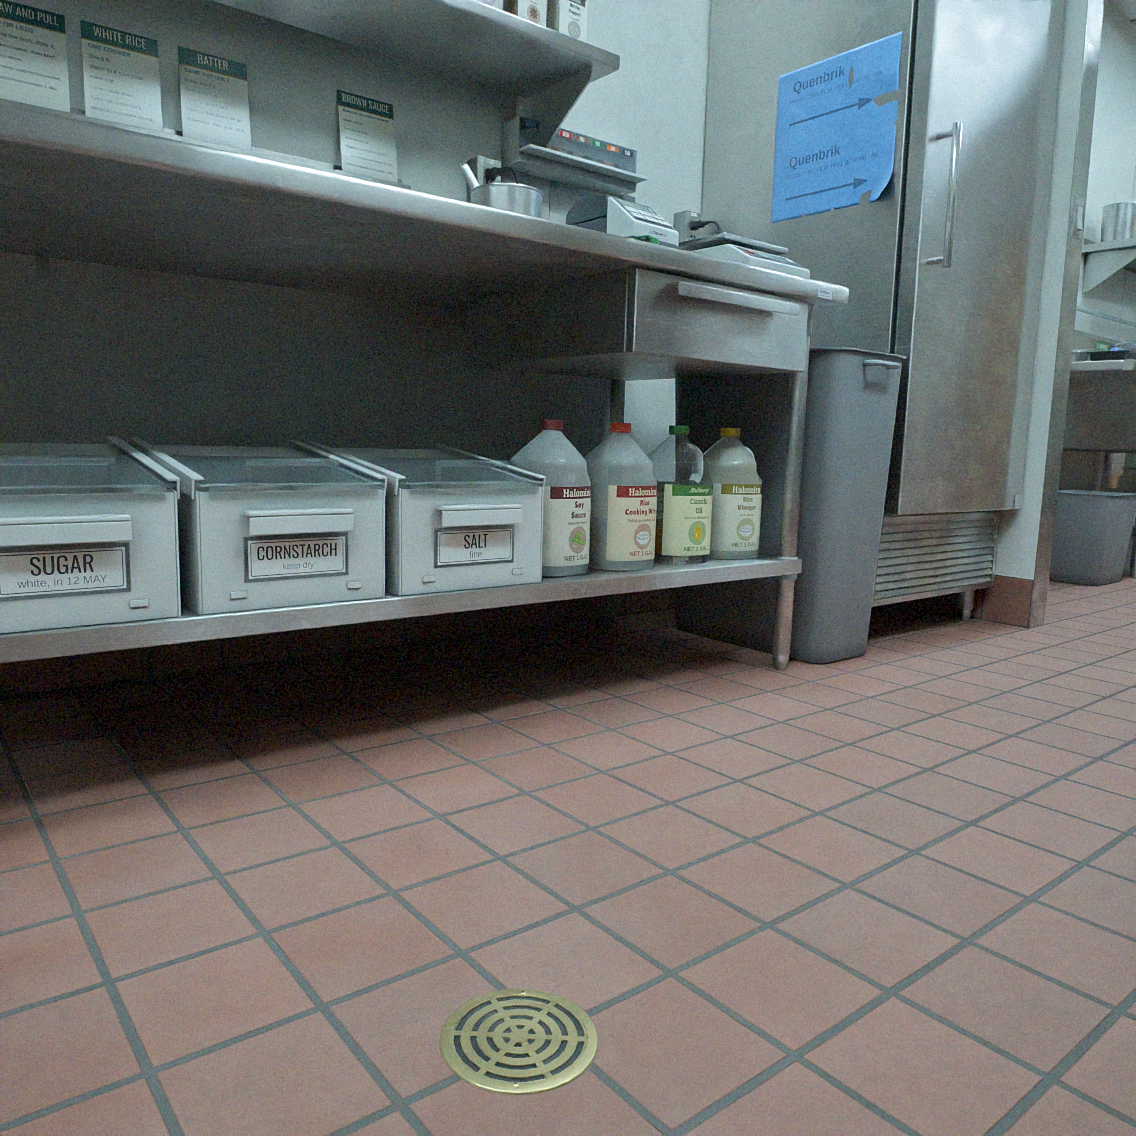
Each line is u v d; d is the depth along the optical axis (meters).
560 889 1.045
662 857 1.134
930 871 1.112
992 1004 0.842
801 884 1.072
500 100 2.227
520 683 1.931
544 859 1.120
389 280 1.833
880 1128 0.683
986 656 2.305
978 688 1.988
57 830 1.155
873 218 2.248
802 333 1.926
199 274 1.811
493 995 0.836
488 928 0.957
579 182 2.364
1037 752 1.568
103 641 1.157
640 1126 0.681
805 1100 0.712
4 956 0.873
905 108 2.158
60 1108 0.678
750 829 1.224
